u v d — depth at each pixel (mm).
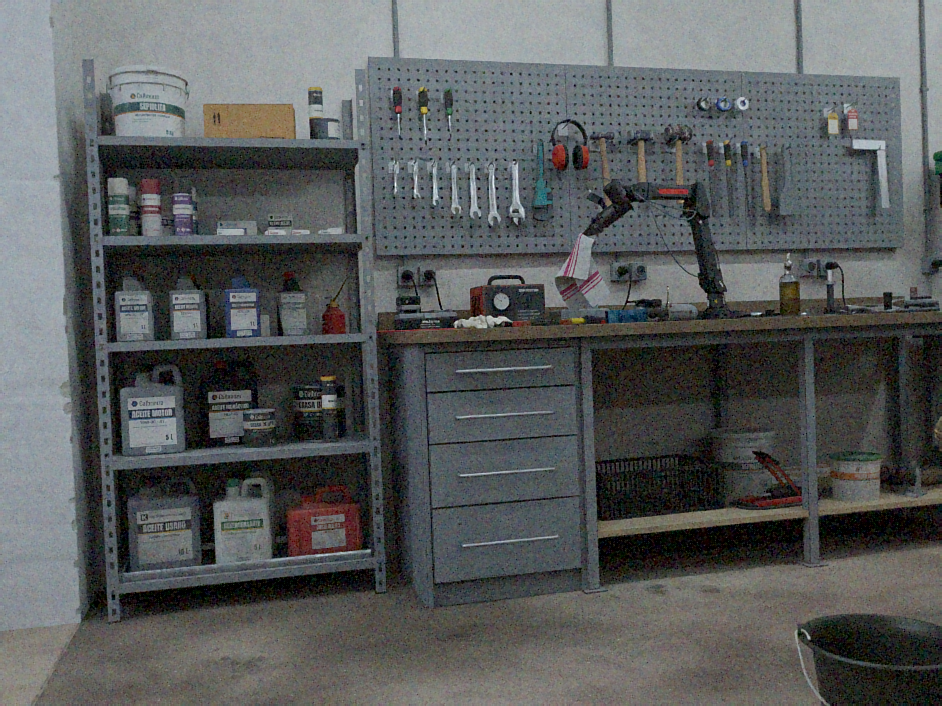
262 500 3048
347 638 2625
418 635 2627
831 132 3873
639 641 2506
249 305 3025
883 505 3283
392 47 3477
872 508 3272
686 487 3254
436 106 3475
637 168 3687
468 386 2886
